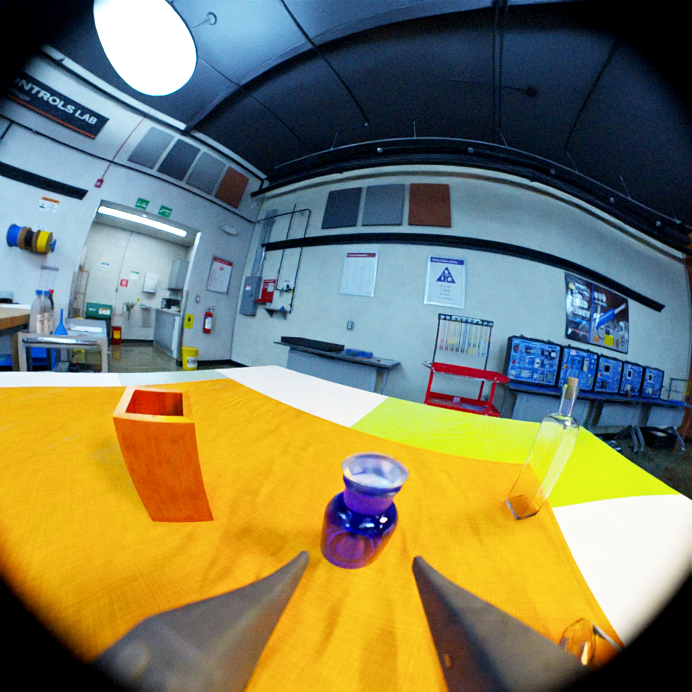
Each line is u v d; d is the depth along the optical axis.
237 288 4.011
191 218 2.690
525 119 0.871
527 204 1.903
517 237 2.042
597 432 1.216
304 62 0.891
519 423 0.482
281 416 0.427
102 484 0.068
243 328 3.953
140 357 2.775
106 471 0.088
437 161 2.147
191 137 1.768
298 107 1.863
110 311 2.533
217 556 0.083
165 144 1.480
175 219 2.418
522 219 1.977
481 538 0.121
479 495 0.203
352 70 1.068
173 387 0.412
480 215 2.263
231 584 0.058
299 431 0.376
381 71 1.031
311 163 3.265
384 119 2.043
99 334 0.652
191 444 0.120
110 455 0.115
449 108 1.426
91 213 0.914
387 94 1.482
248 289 3.774
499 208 2.126
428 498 0.213
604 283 1.281
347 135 2.548
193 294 3.127
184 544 0.077
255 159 3.202
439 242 2.501
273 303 3.635
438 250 2.533
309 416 0.456
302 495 0.206
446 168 2.426
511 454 0.308
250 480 0.210
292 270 3.494
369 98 1.623
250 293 3.742
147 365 2.537
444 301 2.493
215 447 0.255
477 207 2.273
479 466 0.282
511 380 1.816
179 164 1.970
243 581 0.066
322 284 3.233
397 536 0.149
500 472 0.251
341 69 1.057
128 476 0.110
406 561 0.112
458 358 2.404
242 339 3.954
